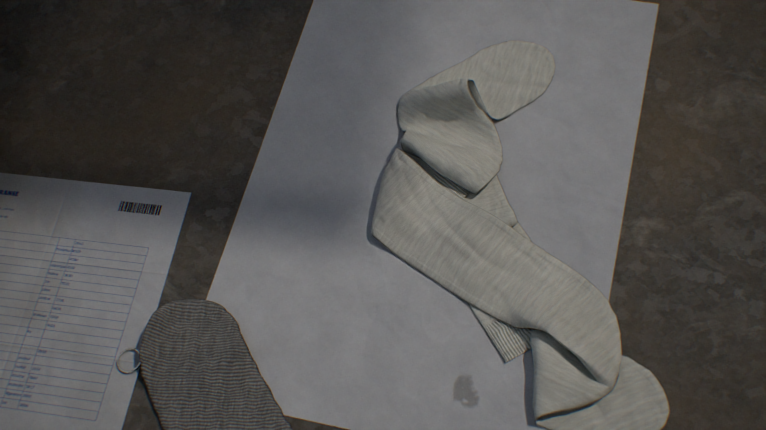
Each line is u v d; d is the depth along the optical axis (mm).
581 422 715
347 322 771
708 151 808
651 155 812
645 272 766
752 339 733
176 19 929
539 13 889
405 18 902
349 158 839
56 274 816
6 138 885
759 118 818
